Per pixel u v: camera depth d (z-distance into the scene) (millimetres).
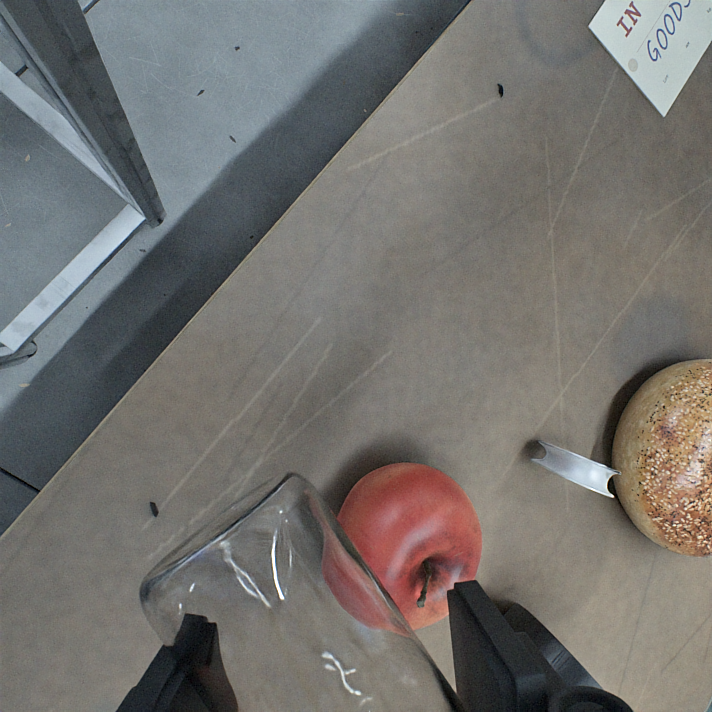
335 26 1070
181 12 970
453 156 243
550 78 258
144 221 859
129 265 971
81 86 365
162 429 208
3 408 919
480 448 259
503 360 260
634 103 277
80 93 371
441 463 252
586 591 290
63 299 817
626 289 284
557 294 269
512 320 260
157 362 206
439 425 250
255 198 1040
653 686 314
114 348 972
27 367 927
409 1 1121
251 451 220
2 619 193
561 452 244
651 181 285
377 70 1107
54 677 201
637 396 278
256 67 1023
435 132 239
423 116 236
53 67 320
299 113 1058
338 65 1078
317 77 1065
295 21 1042
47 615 198
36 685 199
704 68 292
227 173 1019
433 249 243
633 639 305
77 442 963
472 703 98
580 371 277
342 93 1085
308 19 1050
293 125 1055
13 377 920
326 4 1061
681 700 323
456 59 240
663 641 314
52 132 796
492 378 259
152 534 209
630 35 271
